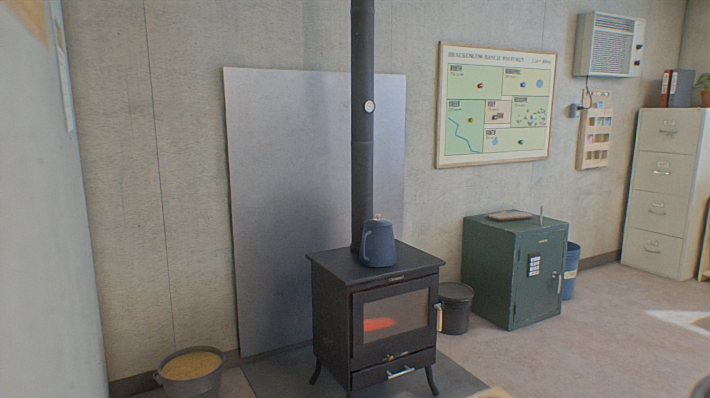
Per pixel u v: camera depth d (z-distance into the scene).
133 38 1.843
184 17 1.922
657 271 3.605
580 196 3.526
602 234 3.770
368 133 1.938
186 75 1.966
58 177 0.959
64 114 1.297
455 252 2.962
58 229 0.858
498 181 3.044
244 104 2.081
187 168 2.036
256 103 2.107
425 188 2.742
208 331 2.220
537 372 2.277
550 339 2.601
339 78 2.295
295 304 2.399
